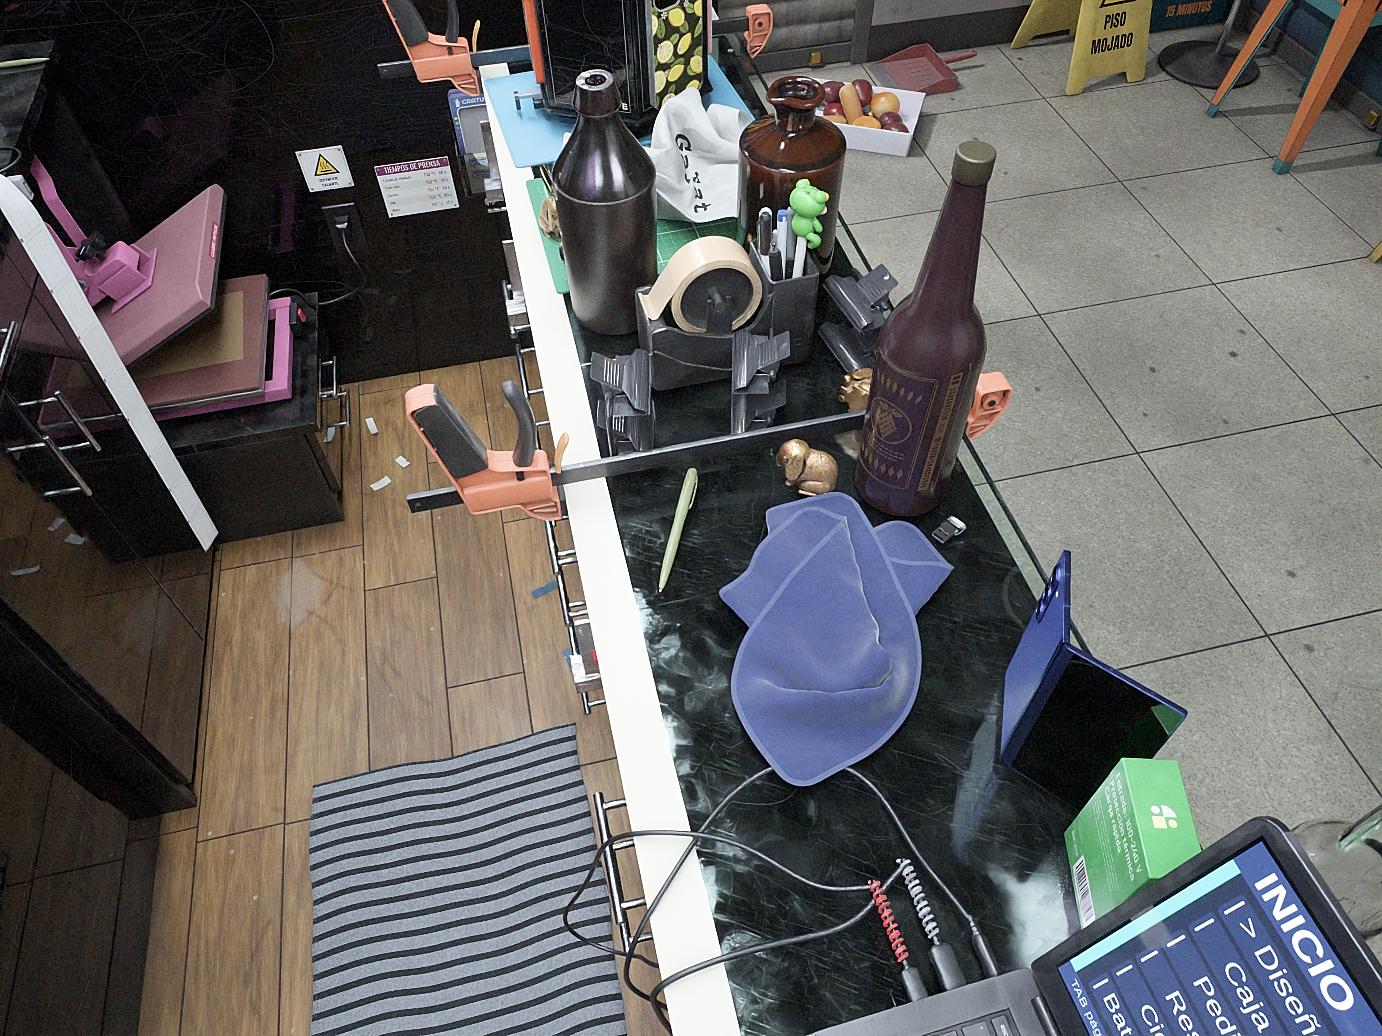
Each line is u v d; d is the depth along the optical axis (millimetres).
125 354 1725
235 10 1716
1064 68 3300
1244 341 2430
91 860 1460
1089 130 3054
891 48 3334
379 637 1943
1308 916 417
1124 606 1950
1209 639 1898
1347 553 2019
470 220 2137
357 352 2339
